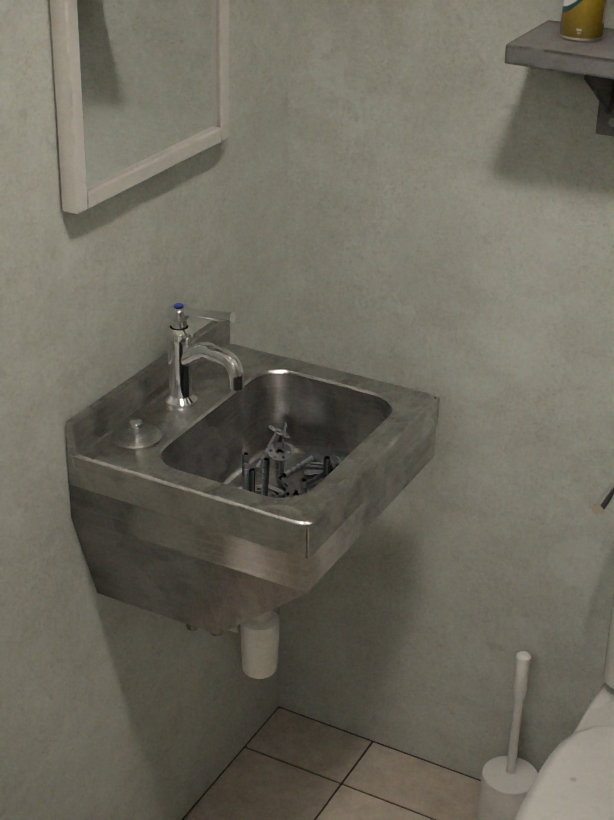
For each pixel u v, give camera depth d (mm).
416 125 2135
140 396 2008
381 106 2150
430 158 2147
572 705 2438
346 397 2097
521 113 2050
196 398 2033
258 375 2119
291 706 2756
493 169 2106
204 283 2125
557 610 2372
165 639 2286
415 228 2207
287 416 2154
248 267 2236
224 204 2122
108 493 1895
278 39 2148
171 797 2445
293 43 2176
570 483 2262
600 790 1926
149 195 1935
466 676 2521
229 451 2082
